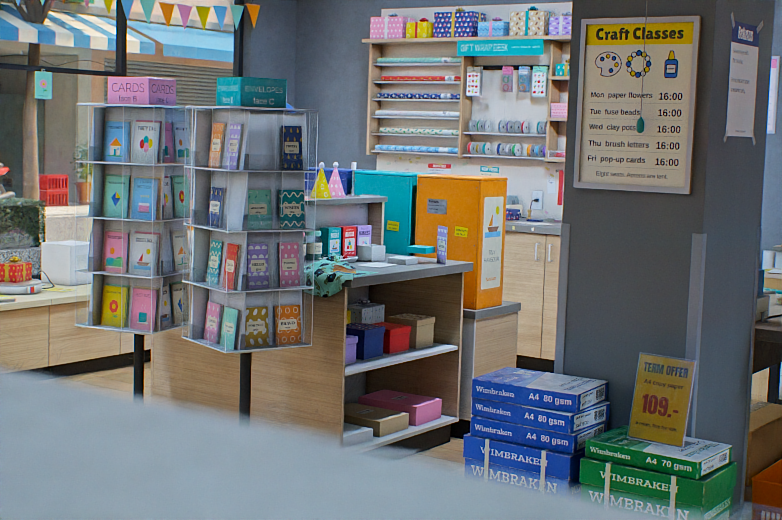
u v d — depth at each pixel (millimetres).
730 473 3052
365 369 5100
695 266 3136
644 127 3186
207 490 340
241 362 4811
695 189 3125
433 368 5774
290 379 5114
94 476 349
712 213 3167
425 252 5481
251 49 8824
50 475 349
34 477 346
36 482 342
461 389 5763
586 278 3317
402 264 5429
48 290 6979
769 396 5304
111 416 422
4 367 6489
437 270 5396
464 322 5729
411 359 5378
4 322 6464
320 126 9133
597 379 3291
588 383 3233
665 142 3156
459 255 5754
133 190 4958
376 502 334
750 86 3313
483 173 8313
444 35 8183
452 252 5775
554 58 7838
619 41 3211
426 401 5632
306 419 5079
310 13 9118
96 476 349
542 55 7999
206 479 350
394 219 5954
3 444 381
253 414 5247
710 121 3100
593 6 3254
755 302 3502
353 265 5340
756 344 3791
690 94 3103
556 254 7318
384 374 5941
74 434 396
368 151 8696
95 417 419
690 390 3028
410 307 5827
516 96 8129
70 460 365
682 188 3131
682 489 2927
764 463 4369
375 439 5266
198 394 5427
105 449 379
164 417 423
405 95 8531
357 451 386
